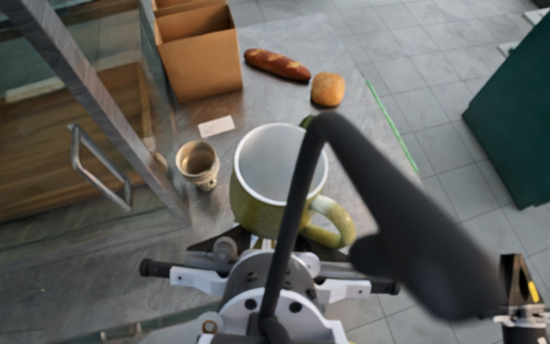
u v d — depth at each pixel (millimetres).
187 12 638
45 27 193
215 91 760
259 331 118
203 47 629
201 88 737
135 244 606
